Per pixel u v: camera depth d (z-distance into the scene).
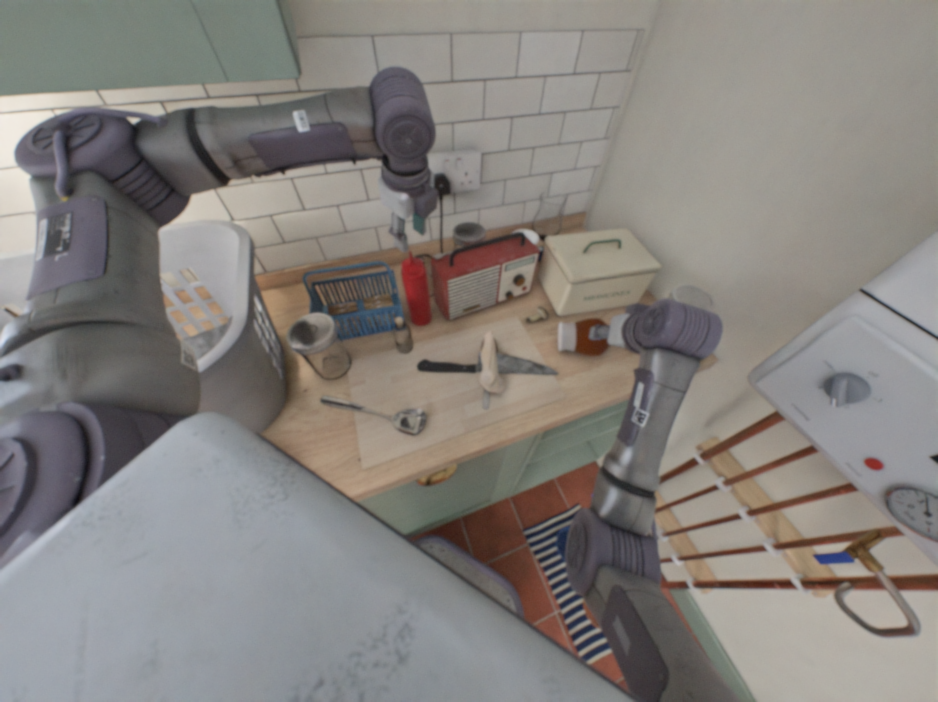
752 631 0.902
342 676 0.092
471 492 1.002
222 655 0.094
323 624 0.099
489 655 0.096
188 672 0.091
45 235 0.253
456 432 0.622
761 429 0.648
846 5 0.456
